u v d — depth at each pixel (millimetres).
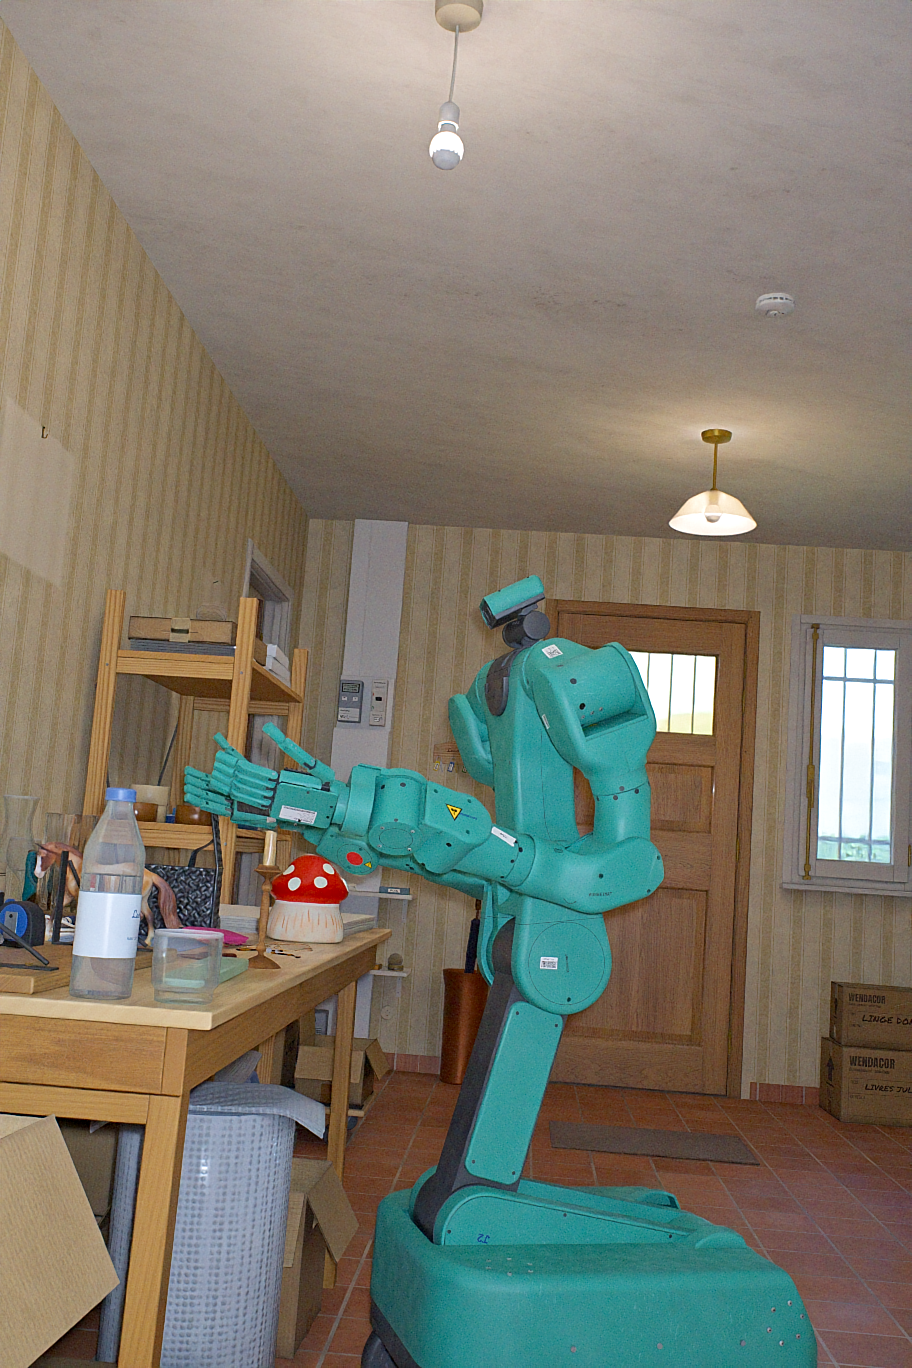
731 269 3393
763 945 5851
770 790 5943
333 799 1769
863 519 5582
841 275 3383
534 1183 2140
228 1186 2141
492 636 6110
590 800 5993
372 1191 3711
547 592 6124
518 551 6159
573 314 3736
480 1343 1789
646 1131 4824
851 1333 2807
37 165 2779
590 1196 2165
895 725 5946
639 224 3193
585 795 5997
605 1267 1875
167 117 2871
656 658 6080
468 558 6167
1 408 2675
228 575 4697
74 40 2617
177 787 3990
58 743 3116
